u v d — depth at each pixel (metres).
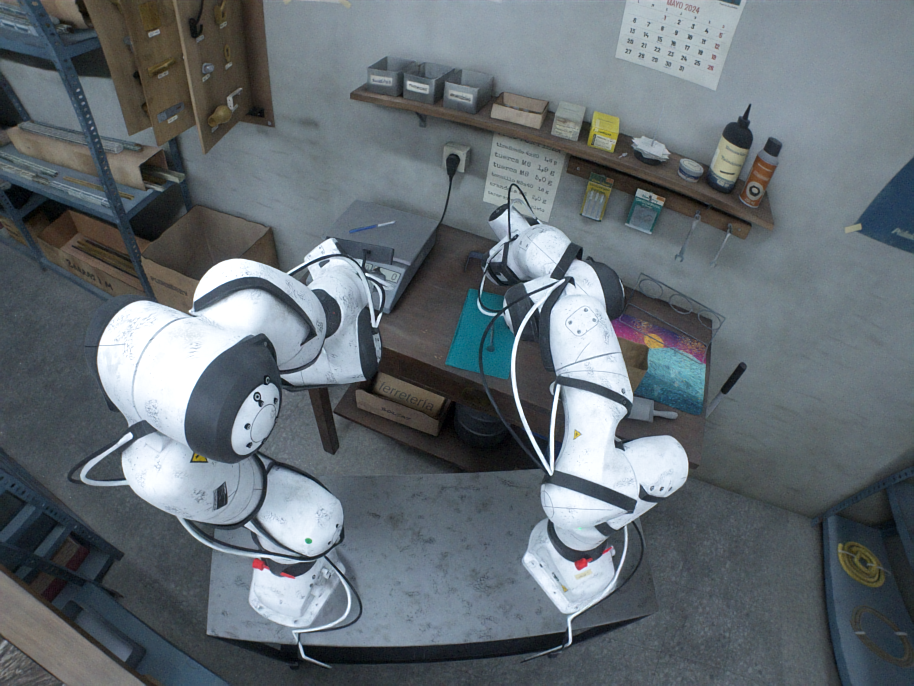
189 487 0.433
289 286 0.514
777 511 1.926
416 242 1.416
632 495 0.690
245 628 0.835
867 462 1.521
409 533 1.003
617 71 1.073
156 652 1.259
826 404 1.443
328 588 0.904
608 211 1.369
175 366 0.378
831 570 1.616
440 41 1.200
